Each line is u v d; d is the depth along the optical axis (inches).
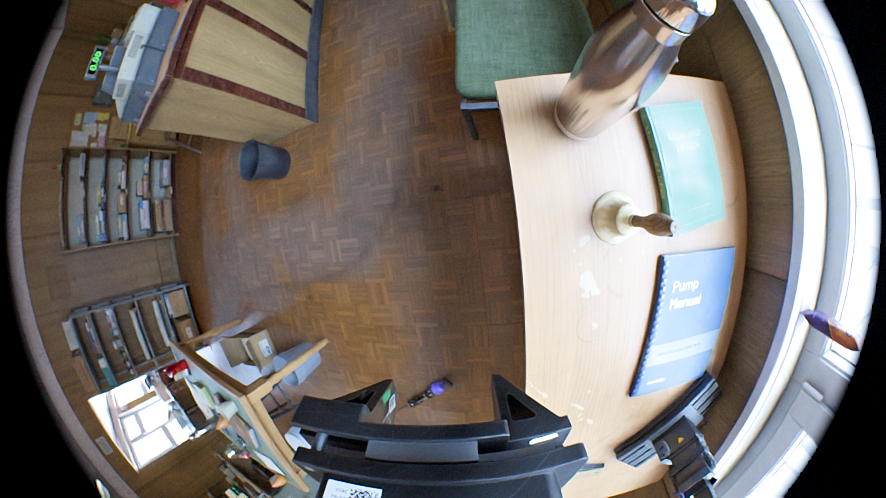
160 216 68.32
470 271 44.97
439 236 45.86
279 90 38.84
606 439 13.48
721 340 10.45
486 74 24.39
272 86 36.90
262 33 31.70
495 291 44.13
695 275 11.08
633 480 12.37
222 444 64.11
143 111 18.43
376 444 2.56
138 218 59.46
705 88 9.89
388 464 2.18
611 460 13.28
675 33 3.06
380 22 45.40
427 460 2.32
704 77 11.88
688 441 7.51
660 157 11.06
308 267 54.39
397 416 52.59
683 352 11.33
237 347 58.58
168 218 72.95
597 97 7.41
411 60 44.46
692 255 11.12
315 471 2.08
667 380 11.68
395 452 2.45
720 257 10.34
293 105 42.67
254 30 29.75
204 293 74.07
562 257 13.98
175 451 36.26
